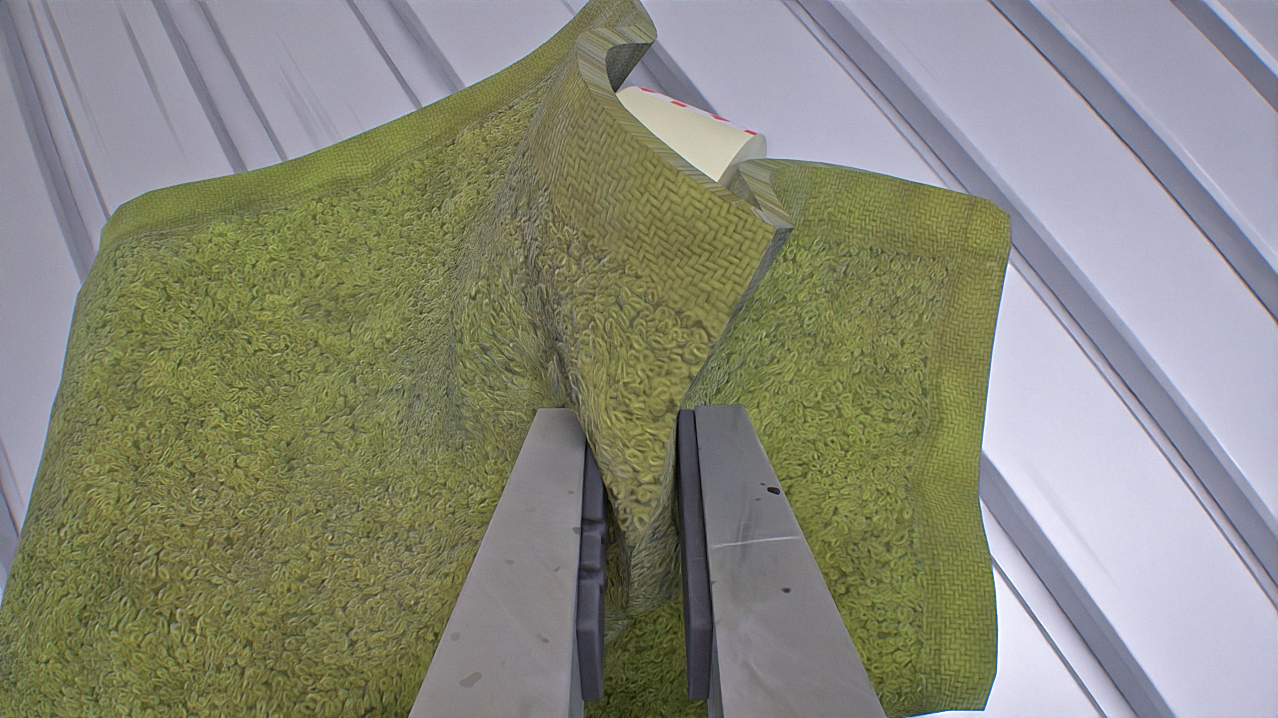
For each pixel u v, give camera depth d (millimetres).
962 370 155
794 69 190
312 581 129
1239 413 161
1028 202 178
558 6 199
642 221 94
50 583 131
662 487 99
